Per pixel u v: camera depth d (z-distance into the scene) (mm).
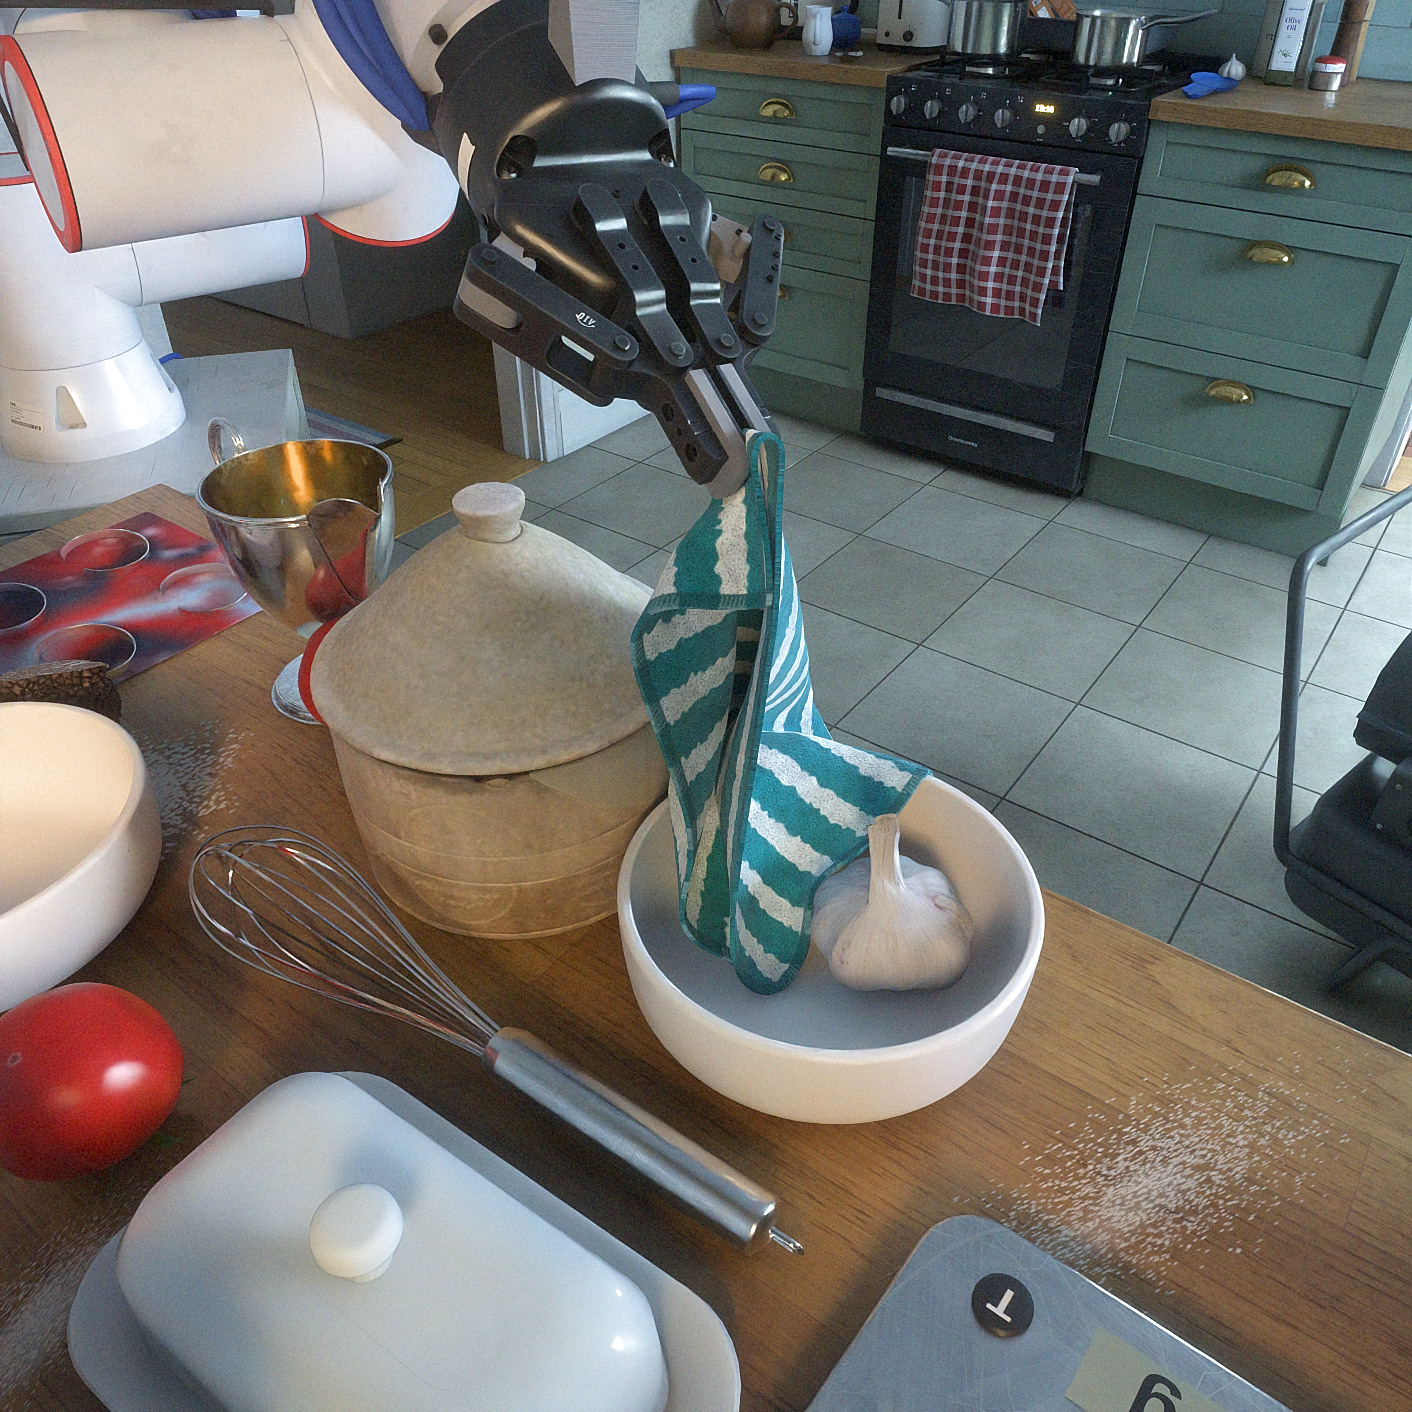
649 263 373
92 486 877
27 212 819
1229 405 2435
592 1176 380
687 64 2780
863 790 460
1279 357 2321
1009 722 2073
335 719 425
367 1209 286
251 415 990
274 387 1043
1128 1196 374
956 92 2432
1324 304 2231
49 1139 339
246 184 458
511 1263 295
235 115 441
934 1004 427
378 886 488
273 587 528
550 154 371
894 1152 388
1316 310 2245
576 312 350
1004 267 2489
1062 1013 435
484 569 420
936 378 2790
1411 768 1399
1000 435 2772
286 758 558
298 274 981
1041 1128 395
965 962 413
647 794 451
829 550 2590
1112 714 2093
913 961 406
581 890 455
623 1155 366
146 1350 326
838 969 415
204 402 1015
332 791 538
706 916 434
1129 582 2479
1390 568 2535
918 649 2265
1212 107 2157
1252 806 1888
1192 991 443
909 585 2465
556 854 437
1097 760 1985
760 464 353
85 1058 344
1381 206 2094
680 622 380
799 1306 346
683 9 2784
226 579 695
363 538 513
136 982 445
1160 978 448
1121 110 2257
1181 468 2557
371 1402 267
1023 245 2437
